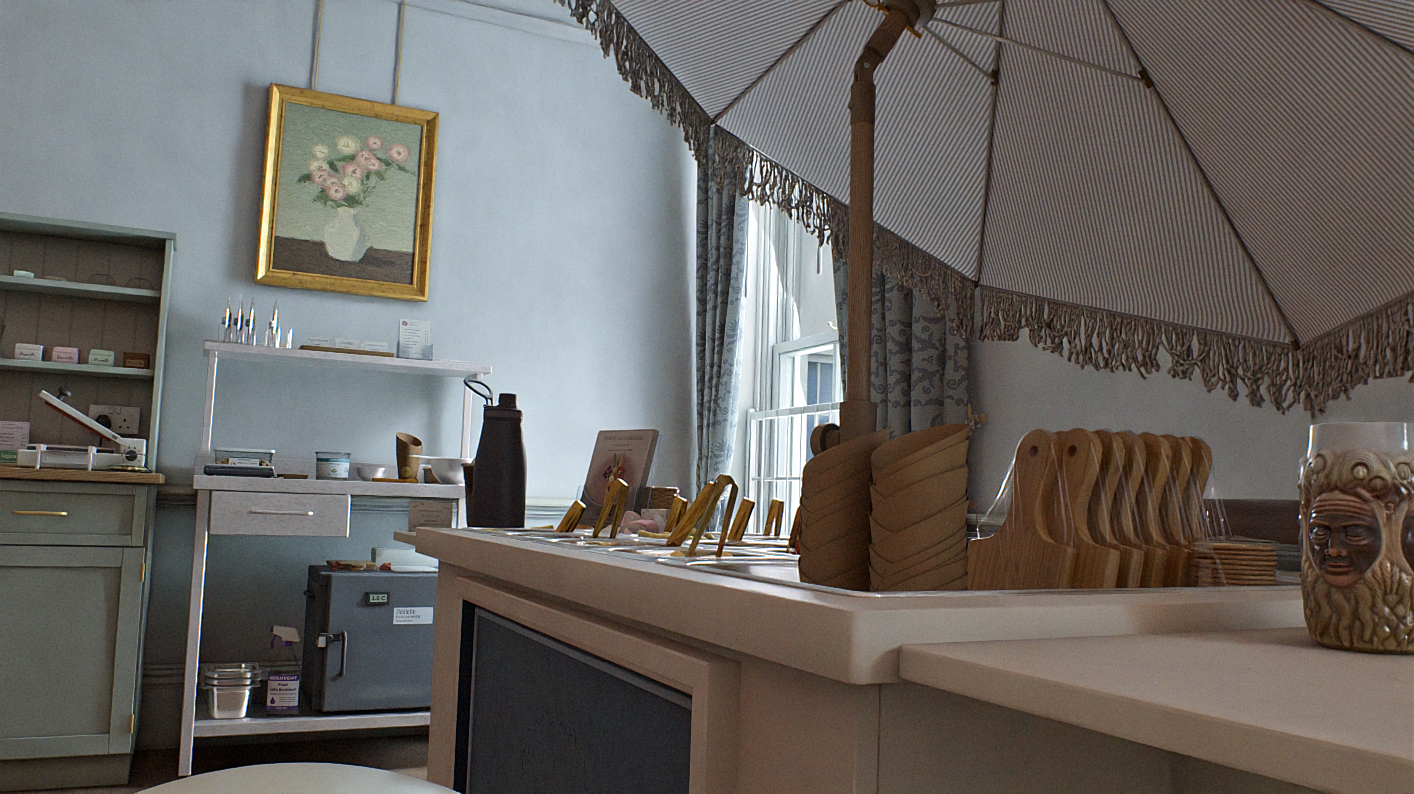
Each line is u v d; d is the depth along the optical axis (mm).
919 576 742
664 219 4314
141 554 2951
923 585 742
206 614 3465
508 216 4024
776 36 1849
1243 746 380
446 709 1518
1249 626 706
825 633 590
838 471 835
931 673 543
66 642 2859
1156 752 714
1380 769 335
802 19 1795
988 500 2788
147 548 2978
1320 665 532
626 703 905
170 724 3368
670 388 4268
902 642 580
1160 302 1725
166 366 3468
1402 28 1090
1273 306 1559
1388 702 428
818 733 643
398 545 3754
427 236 3838
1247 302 1599
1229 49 1315
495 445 1753
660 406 4243
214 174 3576
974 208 1912
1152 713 418
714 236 4050
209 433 3434
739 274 3923
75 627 2872
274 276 3606
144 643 3244
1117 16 1449
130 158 3465
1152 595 733
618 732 916
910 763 625
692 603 745
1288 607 725
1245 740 380
